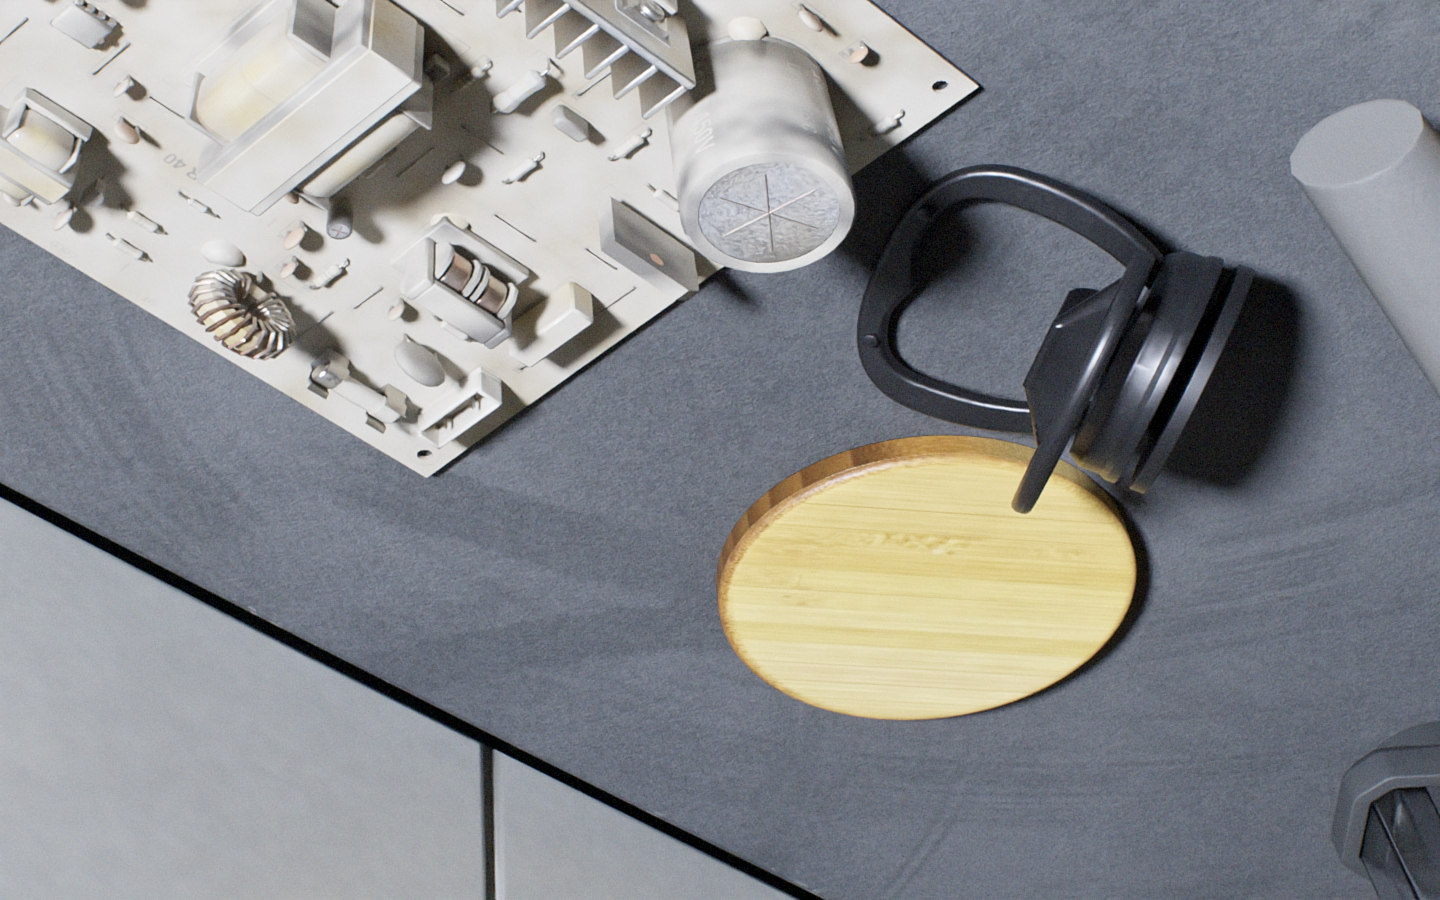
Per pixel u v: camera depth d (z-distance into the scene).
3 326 0.539
